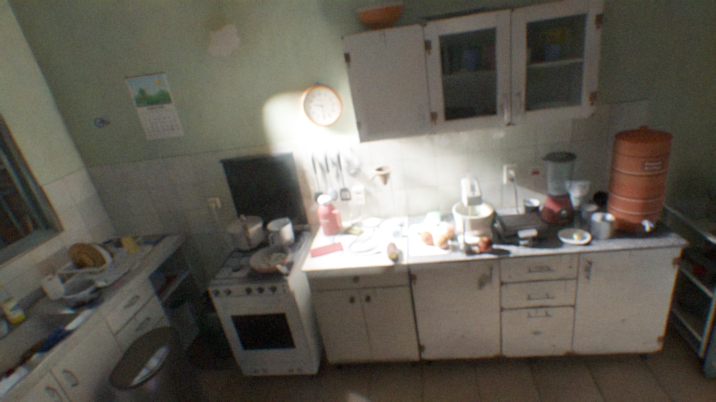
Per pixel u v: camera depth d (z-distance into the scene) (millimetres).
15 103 2205
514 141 2247
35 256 2225
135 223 2765
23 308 2116
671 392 2037
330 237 2411
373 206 2516
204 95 2330
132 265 2357
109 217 2775
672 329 2406
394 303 2184
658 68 2022
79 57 2311
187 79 2301
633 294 2013
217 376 2608
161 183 2605
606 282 1999
